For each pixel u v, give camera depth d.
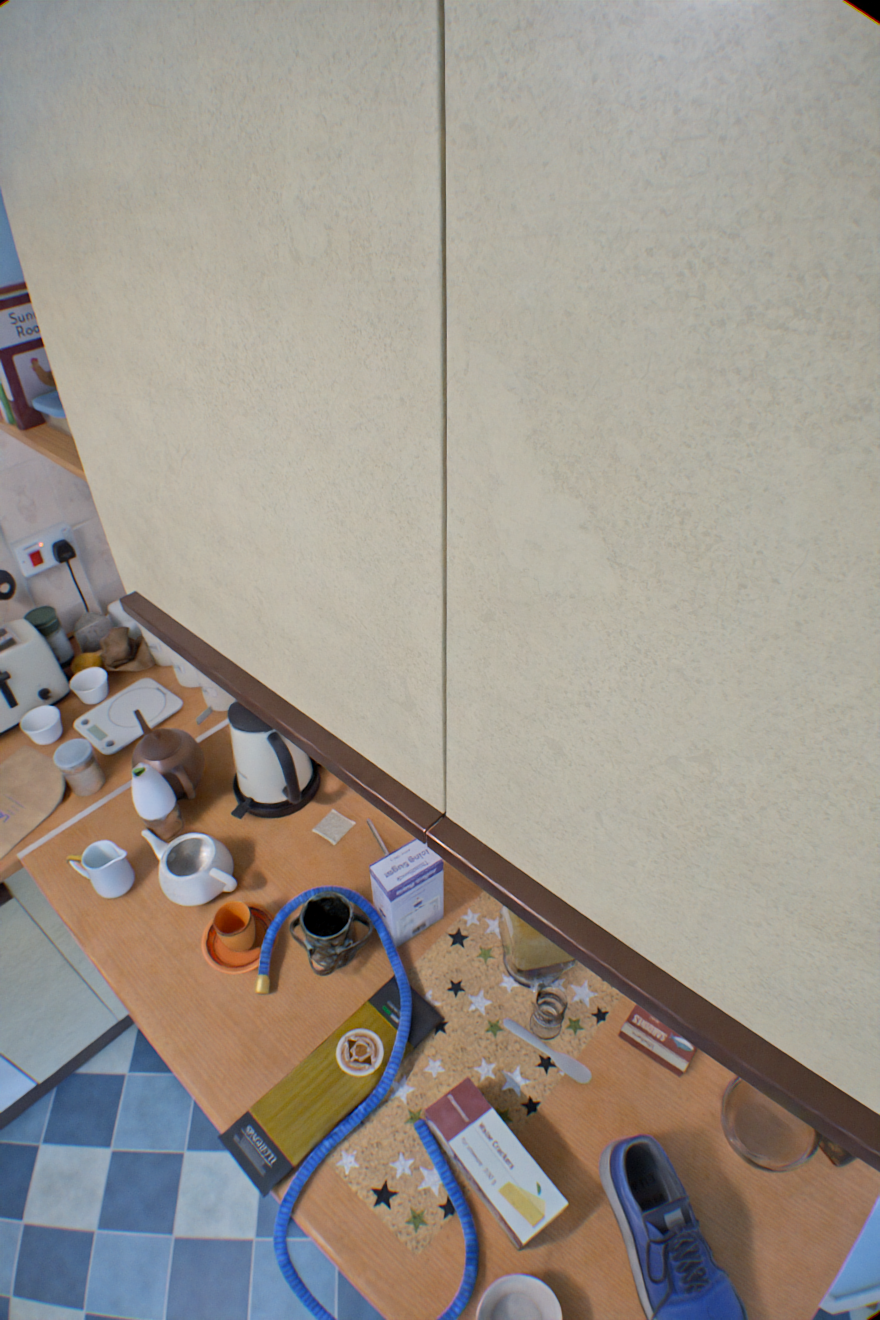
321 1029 1.002
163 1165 1.575
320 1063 0.942
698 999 0.475
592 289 0.277
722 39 0.194
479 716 0.494
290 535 0.549
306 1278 1.392
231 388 0.501
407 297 0.346
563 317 0.293
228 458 0.556
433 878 1.041
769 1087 0.431
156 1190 1.529
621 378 0.290
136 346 0.570
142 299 0.525
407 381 0.377
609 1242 0.776
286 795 1.262
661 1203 0.784
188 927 1.133
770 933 0.396
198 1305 1.336
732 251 0.232
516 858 0.560
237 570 0.651
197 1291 1.360
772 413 0.254
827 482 0.252
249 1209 1.505
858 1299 1.122
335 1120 0.885
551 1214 0.751
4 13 0.449
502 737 0.487
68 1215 1.469
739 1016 0.458
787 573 0.282
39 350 1.239
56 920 1.413
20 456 1.488
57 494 1.595
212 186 0.401
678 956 0.473
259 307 0.431
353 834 1.275
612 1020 1.002
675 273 0.251
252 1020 1.012
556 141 0.253
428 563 0.445
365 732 0.636
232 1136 0.867
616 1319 0.706
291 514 0.532
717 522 0.293
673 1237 0.702
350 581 0.522
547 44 0.233
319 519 0.508
